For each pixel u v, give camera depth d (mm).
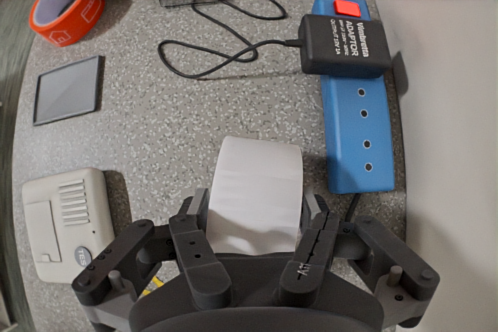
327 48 202
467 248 164
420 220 239
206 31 273
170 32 272
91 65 263
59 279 218
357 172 228
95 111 262
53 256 216
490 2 109
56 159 257
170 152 262
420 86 228
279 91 270
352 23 205
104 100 264
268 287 92
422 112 231
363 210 264
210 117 266
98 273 91
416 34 217
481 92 145
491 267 132
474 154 161
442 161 204
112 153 260
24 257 245
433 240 213
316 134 268
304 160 266
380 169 229
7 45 1070
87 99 260
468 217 167
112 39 269
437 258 204
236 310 50
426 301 84
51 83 260
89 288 82
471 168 165
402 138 272
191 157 262
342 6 235
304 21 205
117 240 114
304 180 264
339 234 131
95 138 260
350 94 233
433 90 208
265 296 88
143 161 261
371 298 83
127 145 261
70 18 227
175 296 86
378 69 210
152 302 82
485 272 137
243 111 267
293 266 90
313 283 81
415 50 226
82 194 222
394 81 277
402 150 270
